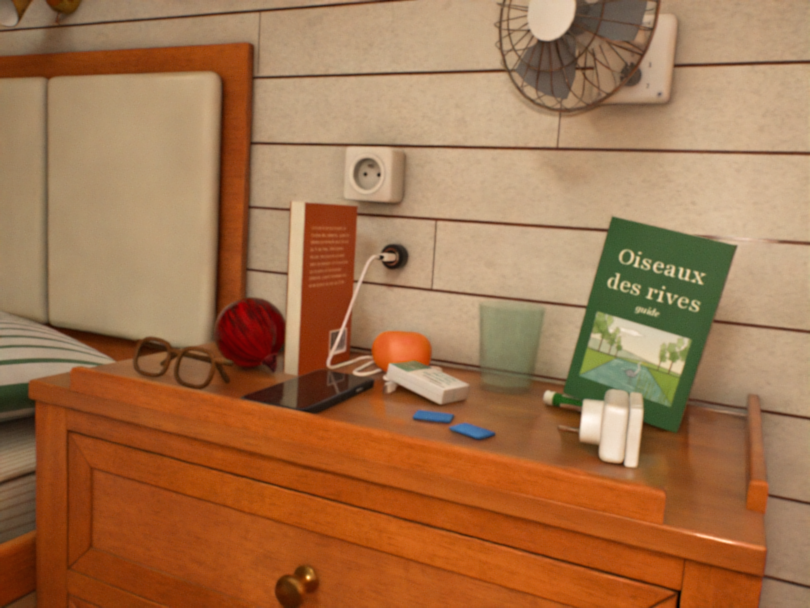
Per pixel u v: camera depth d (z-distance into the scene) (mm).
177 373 712
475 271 855
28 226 1118
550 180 807
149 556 663
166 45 1028
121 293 1044
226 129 976
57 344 882
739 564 431
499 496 494
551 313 820
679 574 454
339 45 907
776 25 698
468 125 843
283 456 571
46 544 718
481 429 615
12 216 1132
